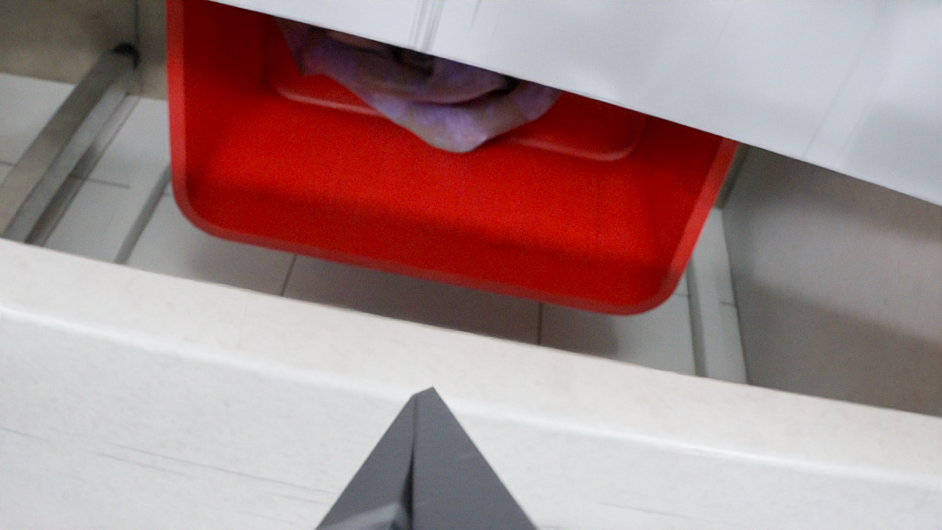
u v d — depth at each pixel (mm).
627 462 262
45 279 257
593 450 260
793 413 271
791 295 980
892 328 738
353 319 268
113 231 1018
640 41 167
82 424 278
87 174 1132
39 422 280
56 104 1228
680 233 892
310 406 258
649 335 1099
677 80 172
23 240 967
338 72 987
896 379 713
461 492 52
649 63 170
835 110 172
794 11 159
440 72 923
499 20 167
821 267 912
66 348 253
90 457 290
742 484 265
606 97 176
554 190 1053
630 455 260
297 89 1076
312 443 270
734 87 171
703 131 859
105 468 294
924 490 262
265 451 275
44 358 257
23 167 993
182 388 259
